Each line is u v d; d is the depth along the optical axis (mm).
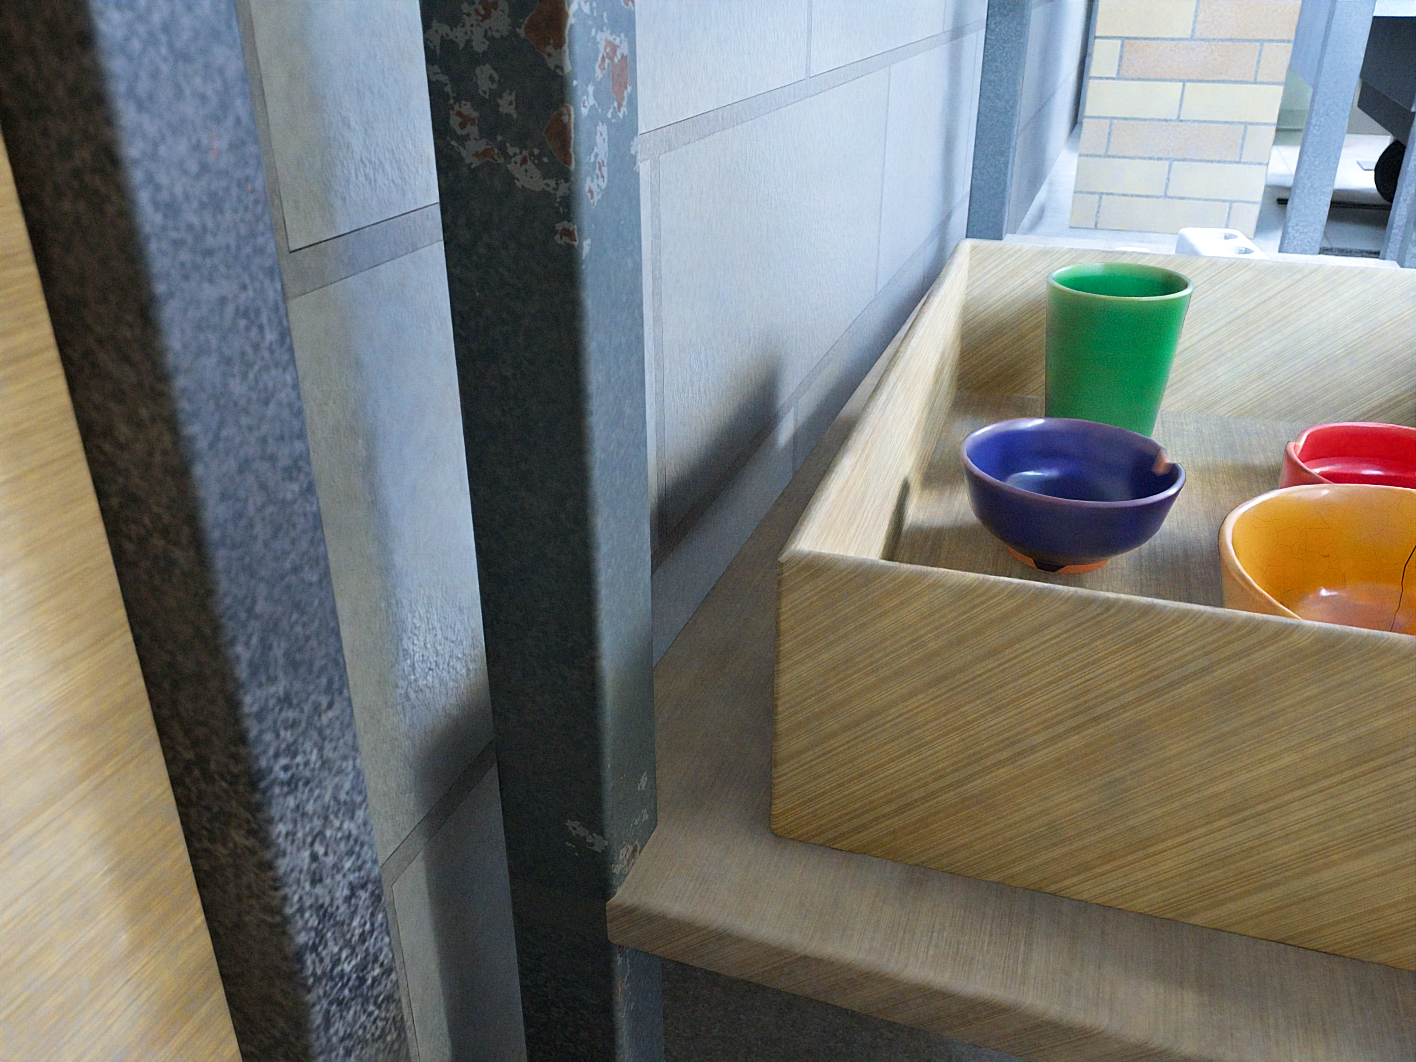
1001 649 342
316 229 302
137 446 213
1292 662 316
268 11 274
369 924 292
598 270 293
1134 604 325
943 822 375
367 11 309
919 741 364
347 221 314
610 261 299
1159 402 659
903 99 1000
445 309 366
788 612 359
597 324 297
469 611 409
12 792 212
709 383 621
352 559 339
